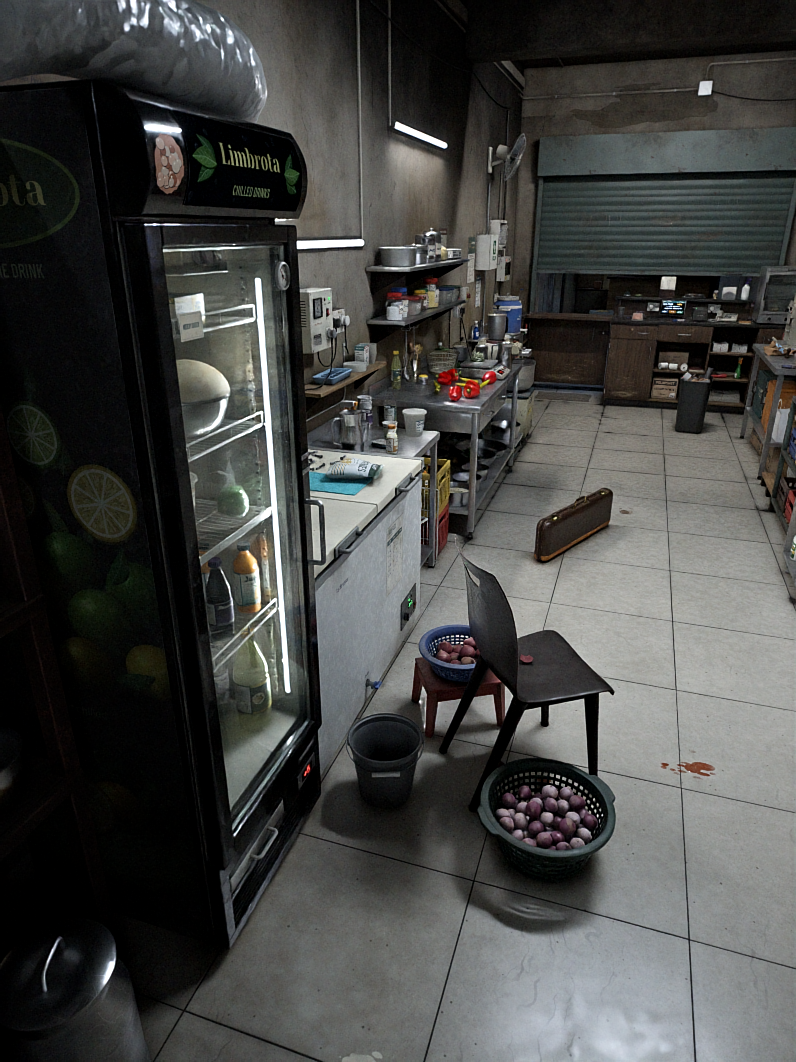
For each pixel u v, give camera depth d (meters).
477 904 2.027
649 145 7.301
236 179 1.349
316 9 3.096
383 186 4.107
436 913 2.001
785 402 5.491
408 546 3.079
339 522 2.423
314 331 3.209
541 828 2.104
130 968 1.851
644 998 1.779
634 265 7.860
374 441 3.494
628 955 1.885
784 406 5.504
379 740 2.484
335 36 3.299
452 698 2.663
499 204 7.171
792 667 3.130
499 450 5.546
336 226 3.564
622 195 7.675
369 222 3.972
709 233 7.528
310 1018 1.734
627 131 7.478
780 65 6.879
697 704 2.885
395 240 4.412
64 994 1.363
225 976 1.831
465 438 6.548
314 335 3.213
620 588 3.824
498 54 5.323
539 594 3.760
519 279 8.364
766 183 7.230
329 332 3.328
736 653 3.234
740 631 3.413
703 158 7.196
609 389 7.771
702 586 3.845
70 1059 1.357
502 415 6.319
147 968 1.851
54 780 1.608
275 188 1.493
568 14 5.051
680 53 6.921
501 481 5.464
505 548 4.307
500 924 1.969
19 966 1.415
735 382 7.839
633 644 3.305
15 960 1.428
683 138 7.187
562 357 8.296
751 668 3.123
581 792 2.245
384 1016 1.738
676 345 7.890
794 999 1.776
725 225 7.461
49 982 1.389
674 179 7.477
